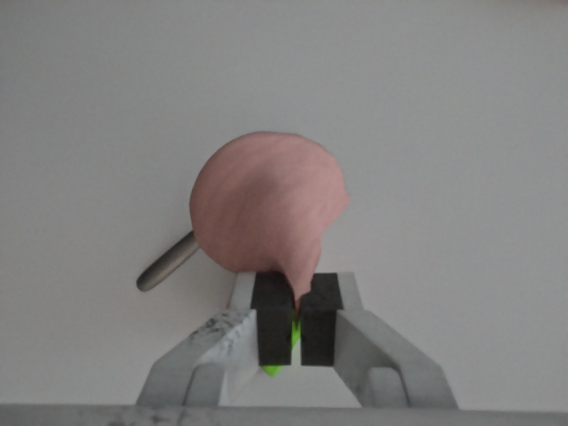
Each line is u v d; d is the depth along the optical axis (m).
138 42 0.331
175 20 0.334
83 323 0.297
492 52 0.326
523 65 0.324
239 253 0.103
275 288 0.092
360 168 0.313
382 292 0.298
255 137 0.126
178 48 0.330
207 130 0.319
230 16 0.334
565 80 0.322
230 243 0.104
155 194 0.311
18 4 0.338
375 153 0.315
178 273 0.302
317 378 0.290
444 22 0.331
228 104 0.322
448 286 0.298
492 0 0.333
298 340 0.294
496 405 0.285
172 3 0.336
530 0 0.333
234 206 0.106
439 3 0.334
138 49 0.330
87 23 0.334
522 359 0.290
